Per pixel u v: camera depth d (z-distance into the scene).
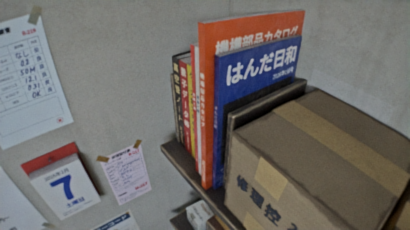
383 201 0.193
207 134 0.339
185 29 0.459
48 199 0.422
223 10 0.489
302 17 0.337
